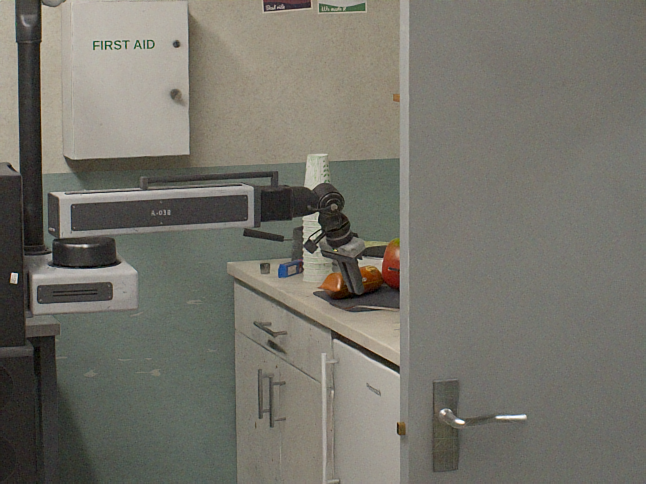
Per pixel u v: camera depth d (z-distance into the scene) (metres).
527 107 2.856
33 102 4.007
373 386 4.051
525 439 2.898
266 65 5.025
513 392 2.883
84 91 4.681
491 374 2.867
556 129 2.877
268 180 5.051
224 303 5.024
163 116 4.770
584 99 2.891
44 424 4.251
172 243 4.952
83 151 4.691
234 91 4.994
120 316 4.907
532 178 2.868
